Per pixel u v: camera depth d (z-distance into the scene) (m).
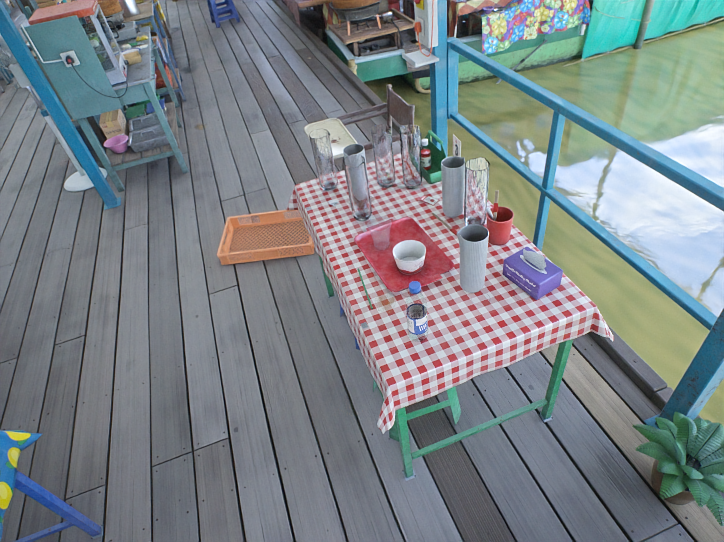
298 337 2.508
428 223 1.885
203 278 2.956
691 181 1.506
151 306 2.829
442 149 2.046
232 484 1.971
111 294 2.960
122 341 2.652
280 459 2.025
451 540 1.715
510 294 1.558
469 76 5.673
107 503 1.981
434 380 1.413
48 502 1.650
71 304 2.937
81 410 2.344
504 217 1.739
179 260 3.121
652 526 1.667
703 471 1.578
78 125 4.132
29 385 2.502
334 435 2.072
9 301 3.038
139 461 2.103
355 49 5.358
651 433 1.675
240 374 2.378
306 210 2.063
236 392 2.302
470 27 5.336
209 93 5.244
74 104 3.355
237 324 2.633
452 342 1.446
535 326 1.450
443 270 1.673
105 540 1.872
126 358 2.556
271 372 2.364
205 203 3.593
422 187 2.075
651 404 1.990
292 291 2.770
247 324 2.627
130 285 2.999
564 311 1.478
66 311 2.895
